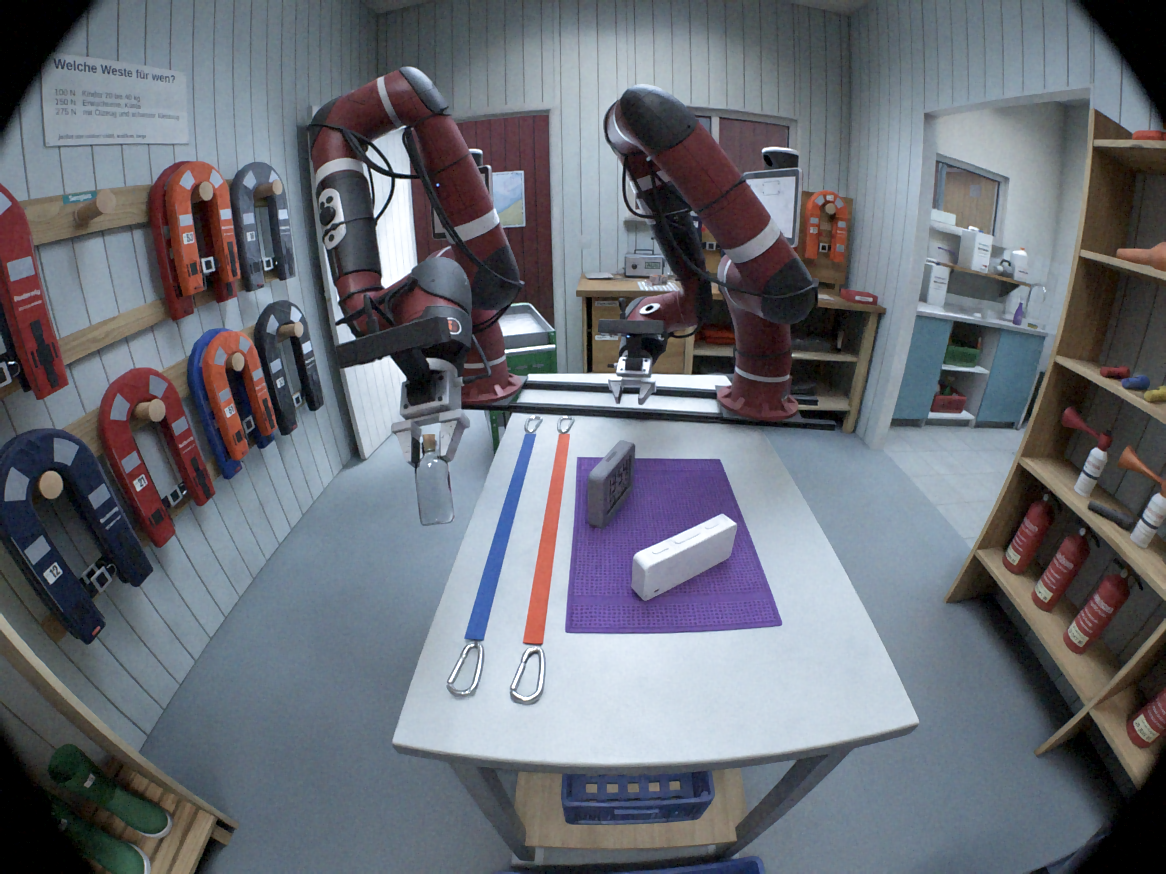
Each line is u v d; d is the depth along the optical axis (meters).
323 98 1.847
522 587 0.609
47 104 0.481
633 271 2.801
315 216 1.906
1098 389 0.937
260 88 1.359
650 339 0.889
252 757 0.954
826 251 2.636
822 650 0.485
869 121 2.155
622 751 0.394
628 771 0.387
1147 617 0.656
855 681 0.436
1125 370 0.754
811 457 2.550
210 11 0.911
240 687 1.169
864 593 1.580
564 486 0.830
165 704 1.009
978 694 1.061
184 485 1.230
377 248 0.634
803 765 0.513
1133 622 0.705
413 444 0.491
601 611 0.567
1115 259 0.656
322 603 1.578
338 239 0.583
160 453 1.168
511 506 0.772
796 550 0.654
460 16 2.160
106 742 0.533
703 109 2.491
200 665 1.206
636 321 0.822
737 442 0.966
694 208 0.678
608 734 0.412
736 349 1.036
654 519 0.736
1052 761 0.744
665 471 0.865
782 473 0.851
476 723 0.421
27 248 0.507
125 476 0.945
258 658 1.294
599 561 0.652
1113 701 0.624
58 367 0.657
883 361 2.442
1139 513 0.752
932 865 0.635
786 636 0.512
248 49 1.196
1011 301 2.842
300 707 1.154
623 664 0.494
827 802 0.889
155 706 0.962
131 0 0.579
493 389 1.129
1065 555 0.925
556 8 2.144
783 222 0.816
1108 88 0.596
